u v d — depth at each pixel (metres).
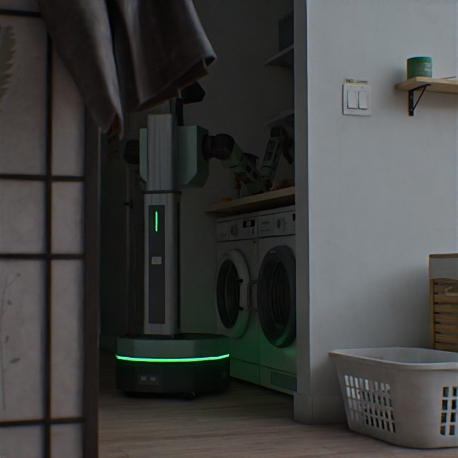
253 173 4.351
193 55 1.897
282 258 3.955
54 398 1.849
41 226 1.856
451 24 3.599
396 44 3.512
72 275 1.873
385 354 3.377
